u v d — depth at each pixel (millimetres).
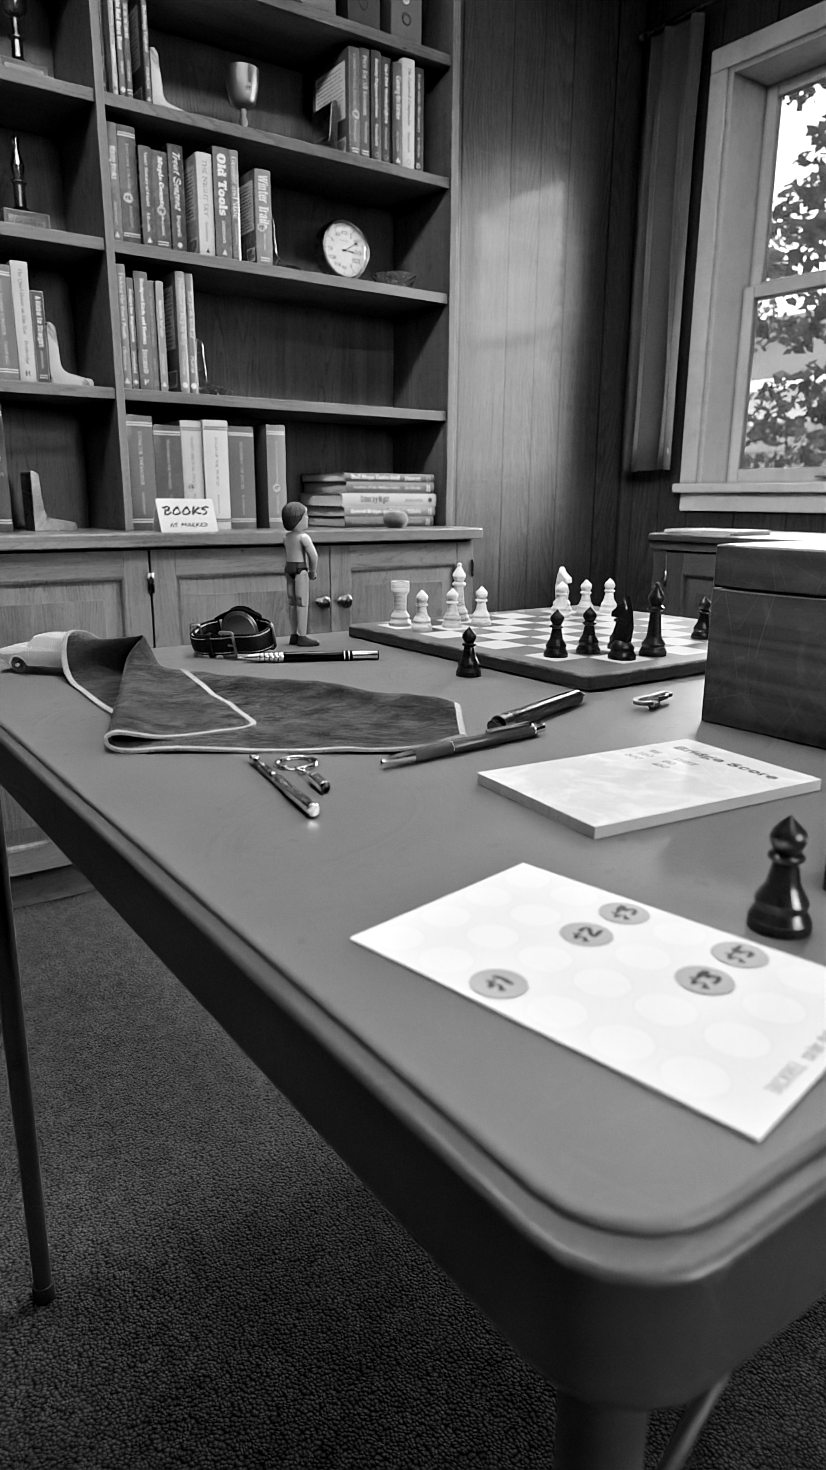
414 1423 890
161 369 2035
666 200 2887
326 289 2249
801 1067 257
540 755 573
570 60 2784
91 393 1949
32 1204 985
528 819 458
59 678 805
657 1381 199
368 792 499
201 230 2032
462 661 822
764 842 430
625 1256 198
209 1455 859
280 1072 305
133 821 452
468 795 495
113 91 1874
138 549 1992
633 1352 197
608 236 3010
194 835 434
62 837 508
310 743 587
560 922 345
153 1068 1440
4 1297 1027
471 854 413
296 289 2251
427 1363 952
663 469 3111
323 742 588
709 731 635
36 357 1887
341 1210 1155
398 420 2472
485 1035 274
